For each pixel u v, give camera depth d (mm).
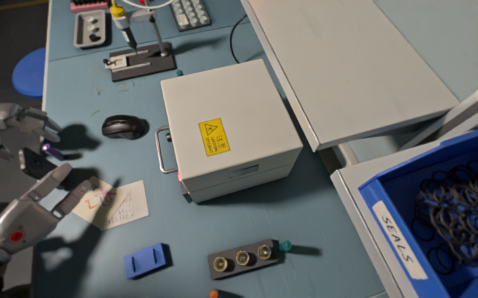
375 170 266
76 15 873
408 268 214
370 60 339
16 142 1535
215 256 530
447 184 245
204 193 545
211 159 460
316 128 289
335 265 539
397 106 304
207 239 560
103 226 569
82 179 621
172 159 649
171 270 531
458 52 297
